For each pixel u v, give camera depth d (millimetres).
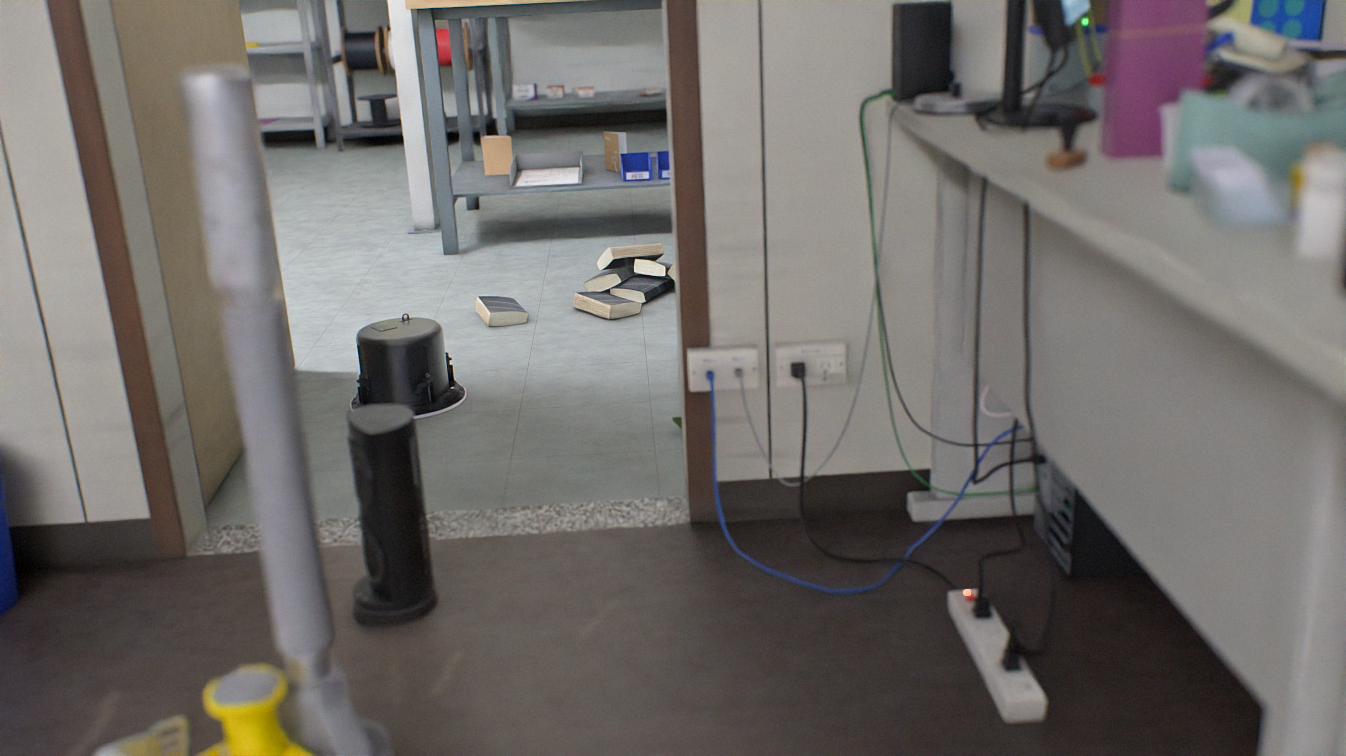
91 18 2019
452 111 7346
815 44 2053
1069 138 1417
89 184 2064
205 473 2478
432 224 4835
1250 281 955
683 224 2131
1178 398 1314
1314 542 995
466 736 1724
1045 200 1324
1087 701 1735
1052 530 2199
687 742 1687
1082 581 2048
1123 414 1463
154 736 1355
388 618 2011
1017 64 1738
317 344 3498
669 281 3967
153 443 2212
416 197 4799
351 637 1988
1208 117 1229
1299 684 1035
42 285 2121
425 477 2578
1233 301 929
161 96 2382
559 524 2338
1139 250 1091
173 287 2367
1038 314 1743
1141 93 1433
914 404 2263
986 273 1981
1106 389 1510
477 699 1807
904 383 2249
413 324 2985
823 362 2189
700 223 2132
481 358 3310
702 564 2162
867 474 2296
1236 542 1207
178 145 2461
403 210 5260
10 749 1752
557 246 4501
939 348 2153
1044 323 1720
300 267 4376
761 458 2283
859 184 2130
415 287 4043
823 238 2157
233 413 2699
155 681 1896
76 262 2111
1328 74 1886
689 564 2165
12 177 2062
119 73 2116
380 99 6952
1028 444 2217
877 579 2084
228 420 2658
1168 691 1749
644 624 1982
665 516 2349
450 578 2158
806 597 2039
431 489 2519
